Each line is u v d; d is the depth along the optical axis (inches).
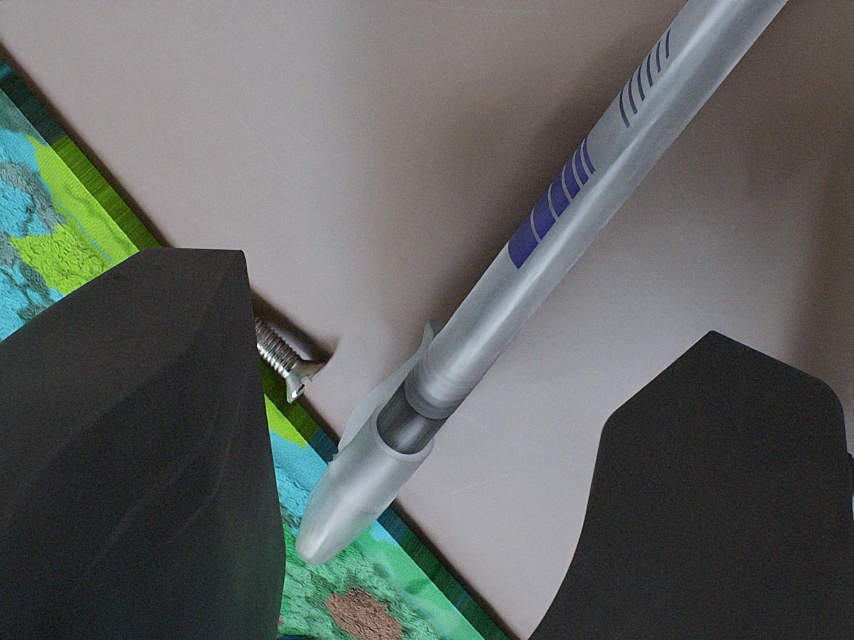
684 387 5.11
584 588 4.06
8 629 4.26
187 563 5.67
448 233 6.89
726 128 5.74
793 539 4.36
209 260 5.89
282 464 8.56
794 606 4.06
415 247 7.06
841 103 5.40
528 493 7.85
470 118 6.37
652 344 6.70
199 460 5.50
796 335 6.23
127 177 7.82
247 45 6.75
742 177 5.85
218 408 5.70
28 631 4.44
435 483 8.20
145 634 5.49
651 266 6.40
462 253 6.93
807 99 5.47
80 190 7.84
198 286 5.66
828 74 5.35
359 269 7.37
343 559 8.90
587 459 7.43
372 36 6.35
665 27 5.58
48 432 4.64
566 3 5.74
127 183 7.86
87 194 7.83
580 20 5.76
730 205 5.97
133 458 5.02
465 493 8.12
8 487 4.37
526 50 5.99
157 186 7.74
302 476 8.53
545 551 8.10
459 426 7.77
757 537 4.34
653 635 3.91
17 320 9.04
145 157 7.64
